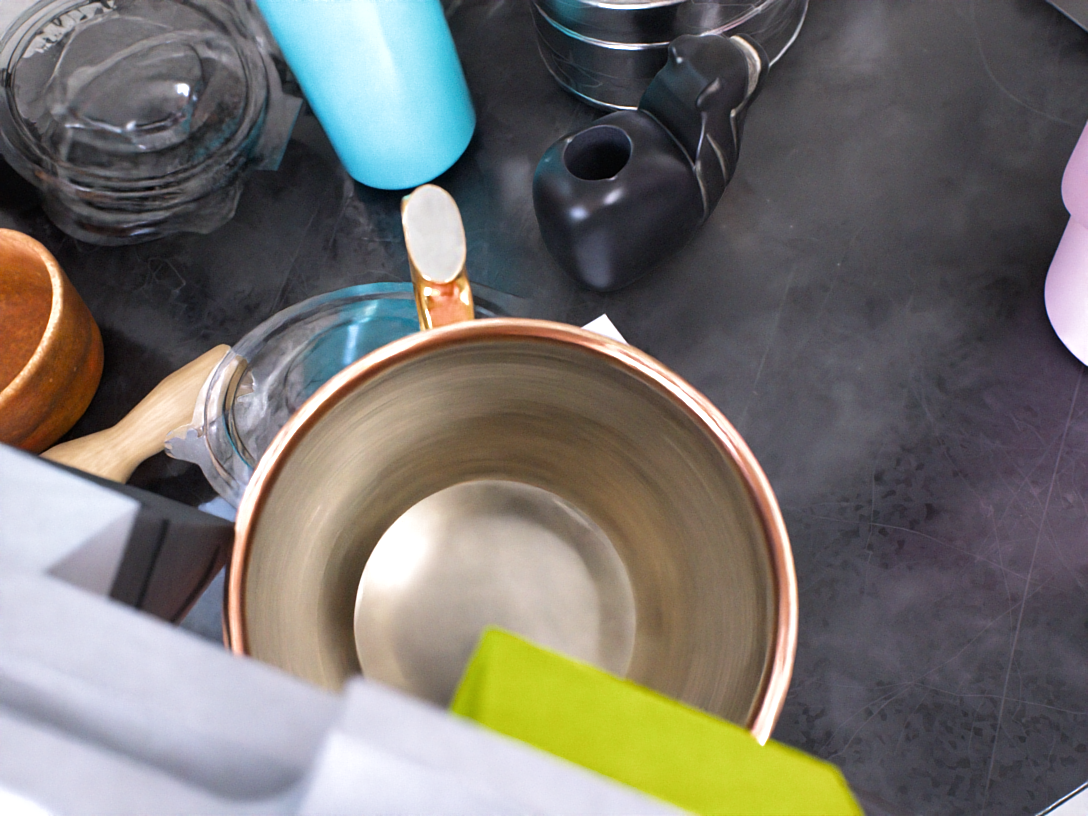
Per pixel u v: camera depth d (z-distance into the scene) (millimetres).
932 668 308
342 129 404
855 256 375
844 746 305
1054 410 332
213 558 145
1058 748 291
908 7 418
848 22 423
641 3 370
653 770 59
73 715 62
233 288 447
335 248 442
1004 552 317
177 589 125
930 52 406
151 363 440
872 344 358
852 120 401
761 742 69
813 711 312
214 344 436
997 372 342
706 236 396
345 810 50
